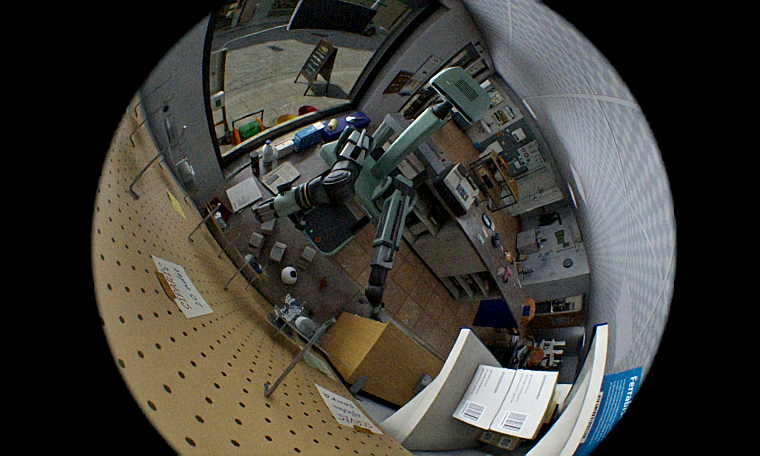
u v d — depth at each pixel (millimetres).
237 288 400
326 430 119
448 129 4240
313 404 168
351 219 1770
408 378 520
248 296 451
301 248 867
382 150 1028
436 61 1292
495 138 4460
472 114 446
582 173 1110
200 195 752
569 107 514
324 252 1559
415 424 197
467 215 1724
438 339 2354
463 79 385
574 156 1144
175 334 62
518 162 4356
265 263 753
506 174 3541
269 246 780
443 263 2180
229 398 66
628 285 334
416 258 2447
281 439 65
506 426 142
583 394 61
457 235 1748
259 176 1058
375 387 455
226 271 422
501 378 235
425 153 821
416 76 1497
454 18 511
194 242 277
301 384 208
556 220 4280
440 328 2416
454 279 2565
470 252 1792
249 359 154
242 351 156
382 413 359
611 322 602
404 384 506
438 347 2324
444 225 2063
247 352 166
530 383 182
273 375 168
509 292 1986
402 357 529
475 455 184
